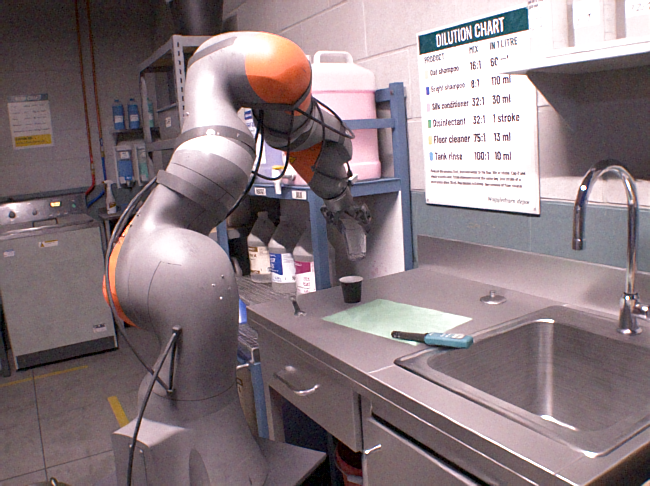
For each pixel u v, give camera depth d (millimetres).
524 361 1208
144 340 3978
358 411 1104
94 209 4253
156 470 800
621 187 1152
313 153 1316
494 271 1509
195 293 796
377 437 1034
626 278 1067
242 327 1788
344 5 1941
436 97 1607
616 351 1065
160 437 816
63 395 3087
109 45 4137
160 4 3941
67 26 3958
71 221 3531
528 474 694
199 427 851
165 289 792
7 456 2424
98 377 3332
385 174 1902
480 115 1470
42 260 3432
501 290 1470
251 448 926
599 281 1221
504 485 776
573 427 1170
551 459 688
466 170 1553
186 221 914
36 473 2278
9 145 3871
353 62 1959
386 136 1862
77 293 3571
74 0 3918
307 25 2186
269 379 1465
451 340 1084
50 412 2872
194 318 801
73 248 3523
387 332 1222
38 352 3494
